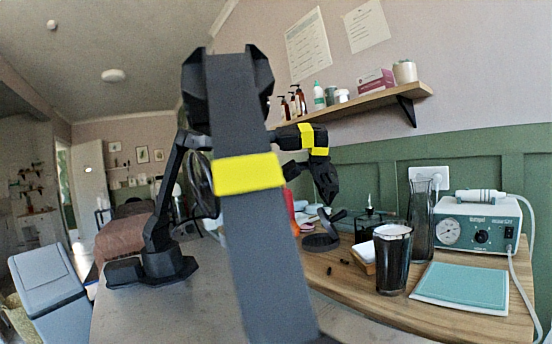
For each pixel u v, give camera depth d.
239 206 0.125
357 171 0.914
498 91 0.395
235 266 0.110
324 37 0.917
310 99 1.082
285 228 0.124
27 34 0.789
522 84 0.320
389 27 0.648
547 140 0.278
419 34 0.563
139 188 4.282
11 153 1.845
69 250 2.516
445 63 0.520
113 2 1.112
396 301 0.326
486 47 0.385
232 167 0.134
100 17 1.206
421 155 0.656
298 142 0.469
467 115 0.501
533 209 0.336
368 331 0.273
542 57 0.230
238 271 0.109
